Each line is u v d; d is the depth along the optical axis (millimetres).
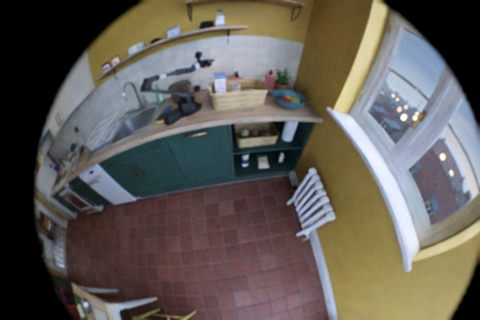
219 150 1048
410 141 394
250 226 1408
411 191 454
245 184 1621
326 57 592
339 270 933
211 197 1508
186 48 578
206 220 1387
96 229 1050
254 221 1434
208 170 1229
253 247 1314
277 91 880
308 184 1069
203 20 388
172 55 583
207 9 292
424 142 315
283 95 922
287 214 1501
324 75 702
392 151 535
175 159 983
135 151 759
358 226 739
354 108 720
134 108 835
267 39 665
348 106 732
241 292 1102
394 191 507
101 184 812
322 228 1171
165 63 620
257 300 1077
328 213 880
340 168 848
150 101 870
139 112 820
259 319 983
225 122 783
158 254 1147
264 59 848
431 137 262
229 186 1589
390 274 453
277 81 966
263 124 1265
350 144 710
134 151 755
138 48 315
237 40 641
